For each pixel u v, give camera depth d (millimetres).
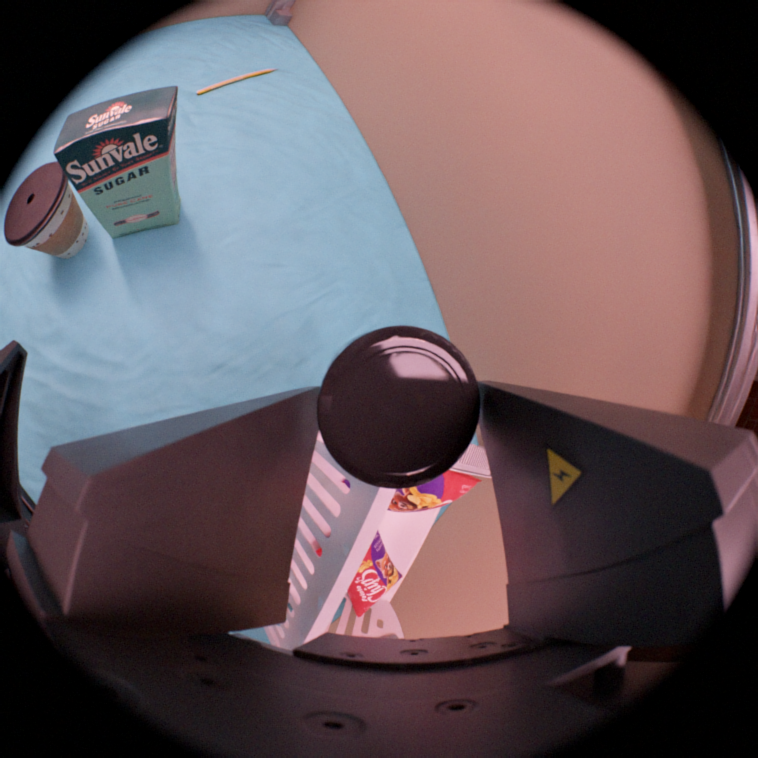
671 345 169
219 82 138
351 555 152
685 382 164
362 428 83
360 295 360
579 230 205
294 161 258
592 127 103
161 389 214
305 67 201
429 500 272
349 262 340
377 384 82
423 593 420
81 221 94
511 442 61
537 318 328
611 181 133
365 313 369
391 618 311
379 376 82
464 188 280
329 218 309
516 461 57
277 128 226
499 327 394
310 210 290
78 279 125
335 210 312
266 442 57
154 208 140
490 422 79
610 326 239
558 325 306
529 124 153
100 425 164
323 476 236
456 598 381
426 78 172
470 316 427
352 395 81
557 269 260
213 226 220
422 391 84
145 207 129
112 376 173
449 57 127
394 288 397
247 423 50
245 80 160
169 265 199
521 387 70
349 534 178
